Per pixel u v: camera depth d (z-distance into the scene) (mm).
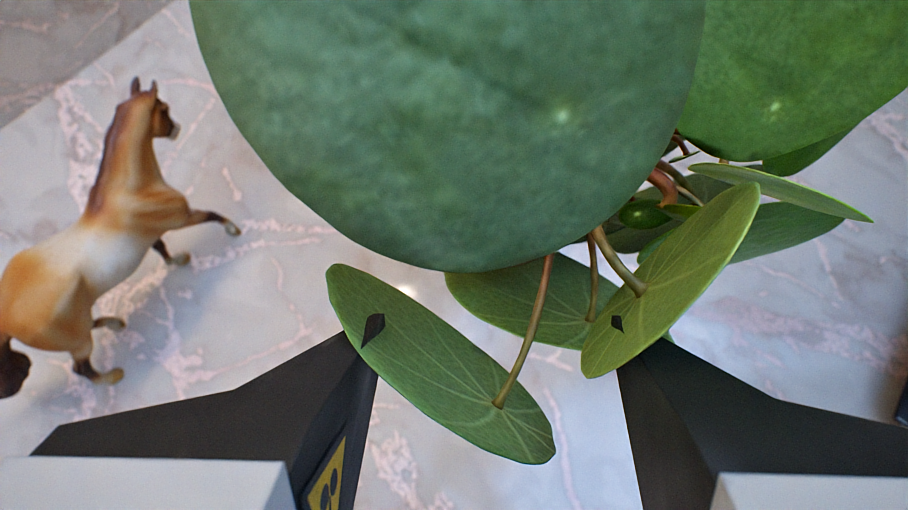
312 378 95
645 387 99
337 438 92
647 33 82
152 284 468
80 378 434
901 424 409
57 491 67
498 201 91
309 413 83
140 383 433
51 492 67
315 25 78
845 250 492
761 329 460
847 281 479
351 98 81
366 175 87
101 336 448
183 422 81
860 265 486
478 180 88
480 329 456
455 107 83
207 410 84
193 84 558
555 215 95
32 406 425
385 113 82
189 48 578
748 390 89
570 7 78
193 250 482
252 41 79
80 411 424
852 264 486
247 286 468
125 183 361
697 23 83
